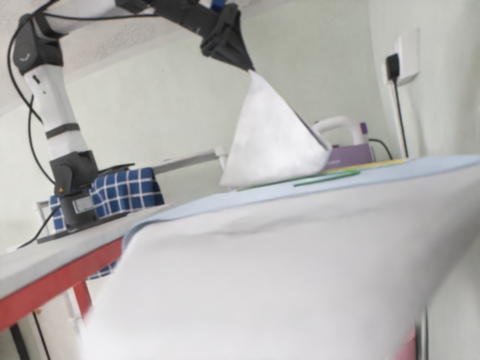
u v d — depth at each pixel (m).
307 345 0.099
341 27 1.271
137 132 1.898
